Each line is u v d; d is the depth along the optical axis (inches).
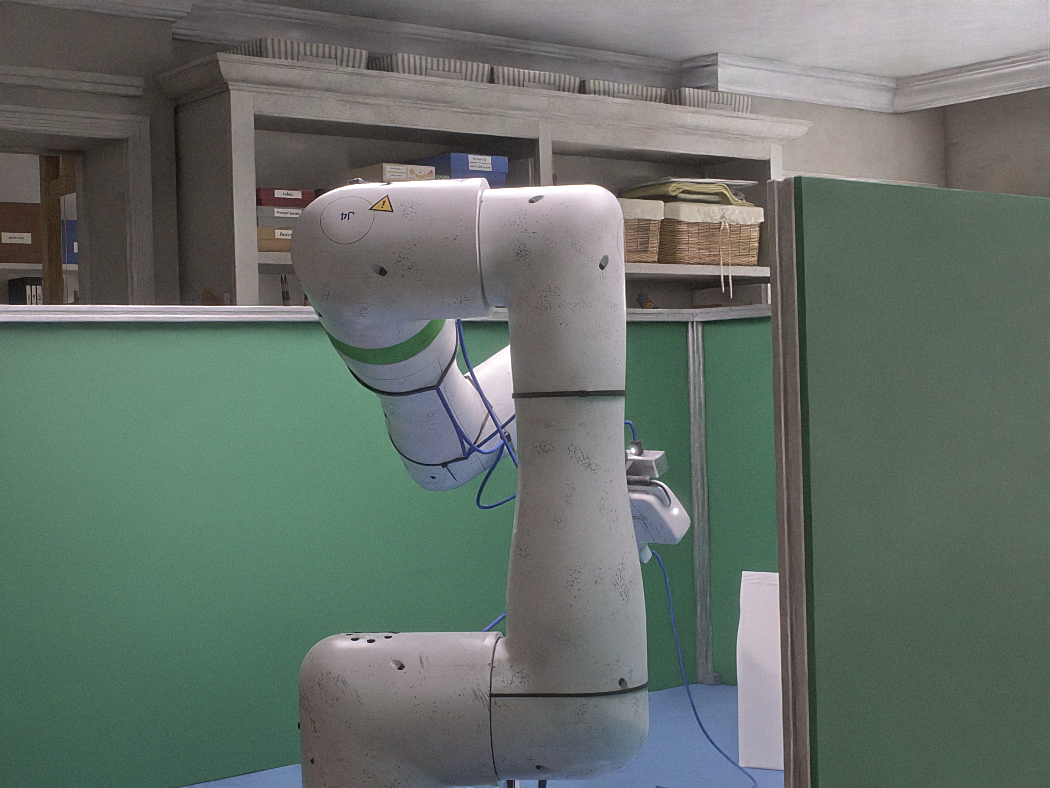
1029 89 208.83
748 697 82.29
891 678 37.23
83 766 78.62
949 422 38.77
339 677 55.01
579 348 54.26
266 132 165.17
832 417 35.98
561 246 54.24
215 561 83.42
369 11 170.93
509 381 71.00
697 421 105.14
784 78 208.61
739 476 103.48
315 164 168.82
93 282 159.16
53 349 77.94
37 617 77.24
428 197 55.05
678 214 186.05
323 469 87.70
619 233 55.43
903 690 37.51
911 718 37.70
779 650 81.64
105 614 79.48
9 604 76.36
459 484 71.86
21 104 146.63
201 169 153.88
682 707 98.15
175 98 156.01
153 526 81.21
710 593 105.68
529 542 54.68
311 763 55.44
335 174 170.35
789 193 35.66
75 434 78.61
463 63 168.19
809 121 195.58
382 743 54.35
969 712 39.17
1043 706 41.23
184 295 157.33
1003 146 225.28
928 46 198.15
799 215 35.46
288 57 155.11
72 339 78.57
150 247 153.61
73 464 78.52
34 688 77.08
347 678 54.91
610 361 54.82
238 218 149.51
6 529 76.32
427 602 92.04
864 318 36.75
